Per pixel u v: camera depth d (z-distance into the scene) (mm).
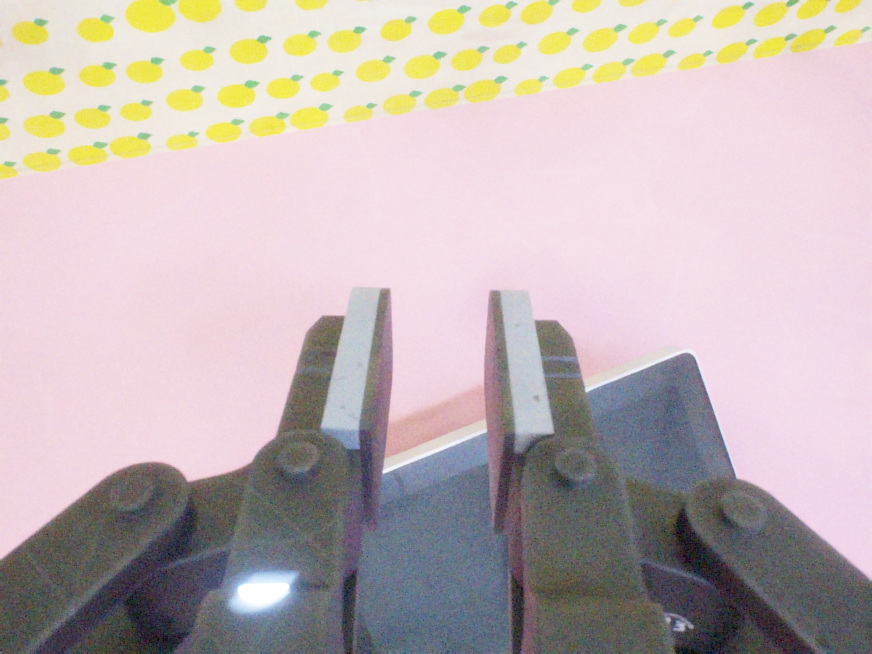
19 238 577
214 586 79
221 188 598
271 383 504
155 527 72
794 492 454
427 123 630
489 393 112
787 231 560
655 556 76
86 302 543
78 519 73
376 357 98
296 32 537
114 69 535
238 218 581
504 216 575
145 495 74
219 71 556
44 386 508
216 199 592
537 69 620
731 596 70
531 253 555
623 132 619
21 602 65
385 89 607
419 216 577
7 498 466
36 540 71
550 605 61
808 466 463
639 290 535
